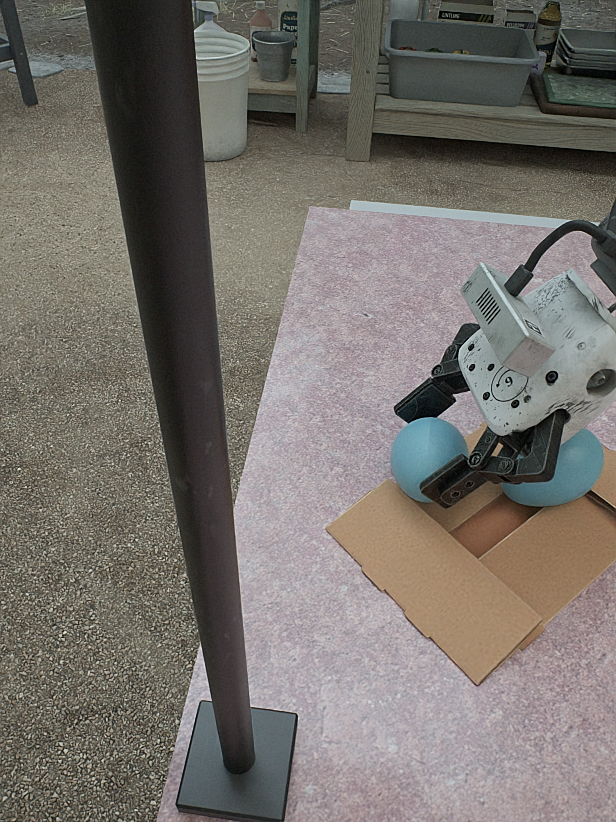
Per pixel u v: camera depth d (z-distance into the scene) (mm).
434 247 791
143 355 1720
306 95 2595
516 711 416
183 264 143
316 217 833
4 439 1508
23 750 1049
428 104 2382
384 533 496
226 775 375
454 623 450
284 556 491
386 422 589
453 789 383
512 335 404
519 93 2348
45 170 2427
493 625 445
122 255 2042
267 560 488
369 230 814
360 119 2415
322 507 523
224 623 252
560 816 374
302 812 373
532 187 2419
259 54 2596
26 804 994
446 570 472
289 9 2609
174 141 124
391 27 2481
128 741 1064
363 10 2165
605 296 730
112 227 2156
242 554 491
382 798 379
